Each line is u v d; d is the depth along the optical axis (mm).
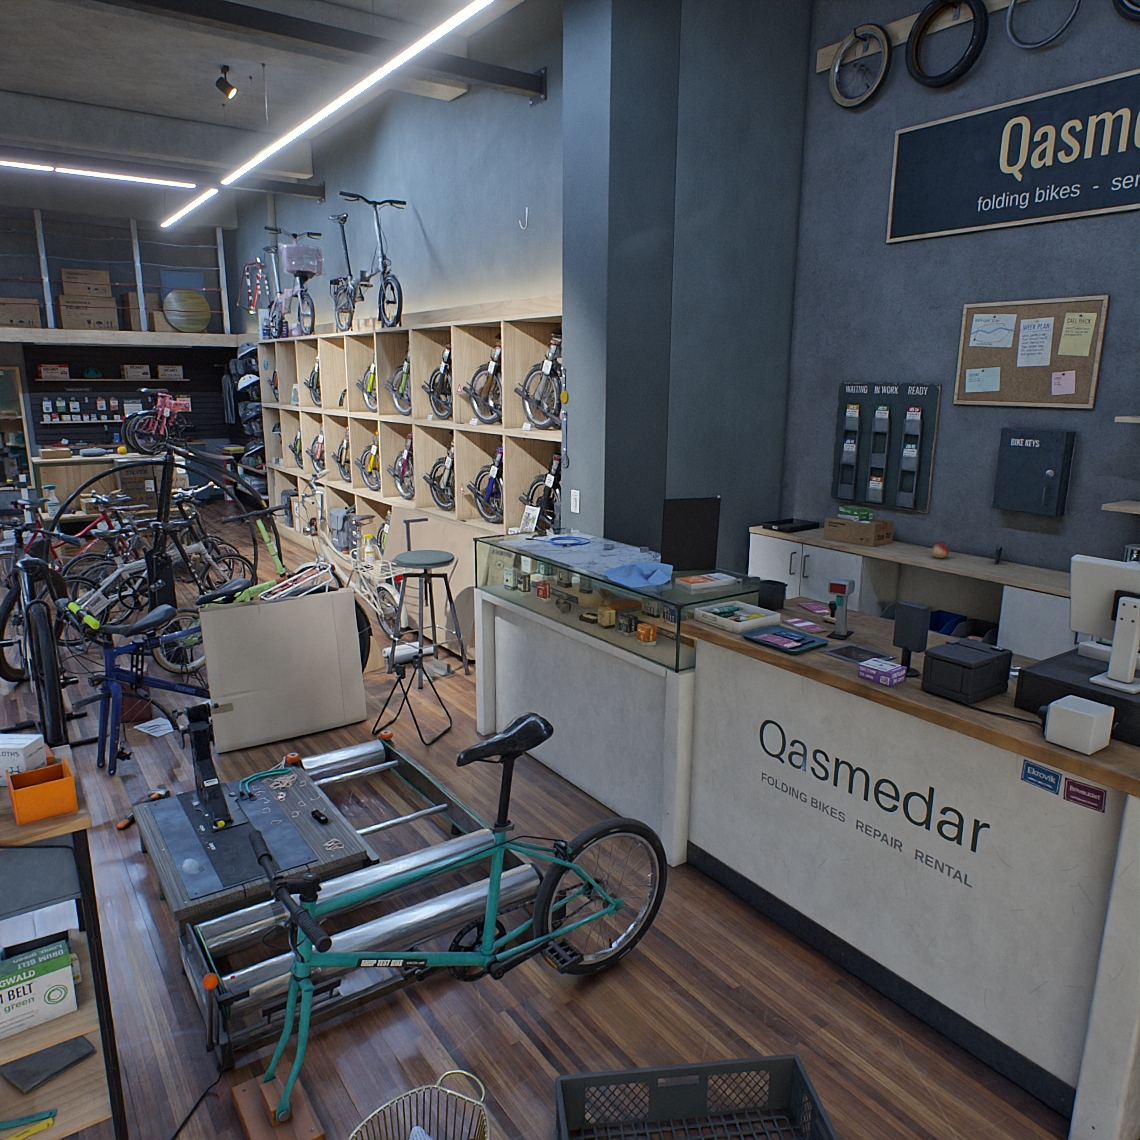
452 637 5481
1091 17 3573
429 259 6663
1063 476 3834
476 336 5778
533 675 3952
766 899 2864
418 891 2998
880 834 2453
